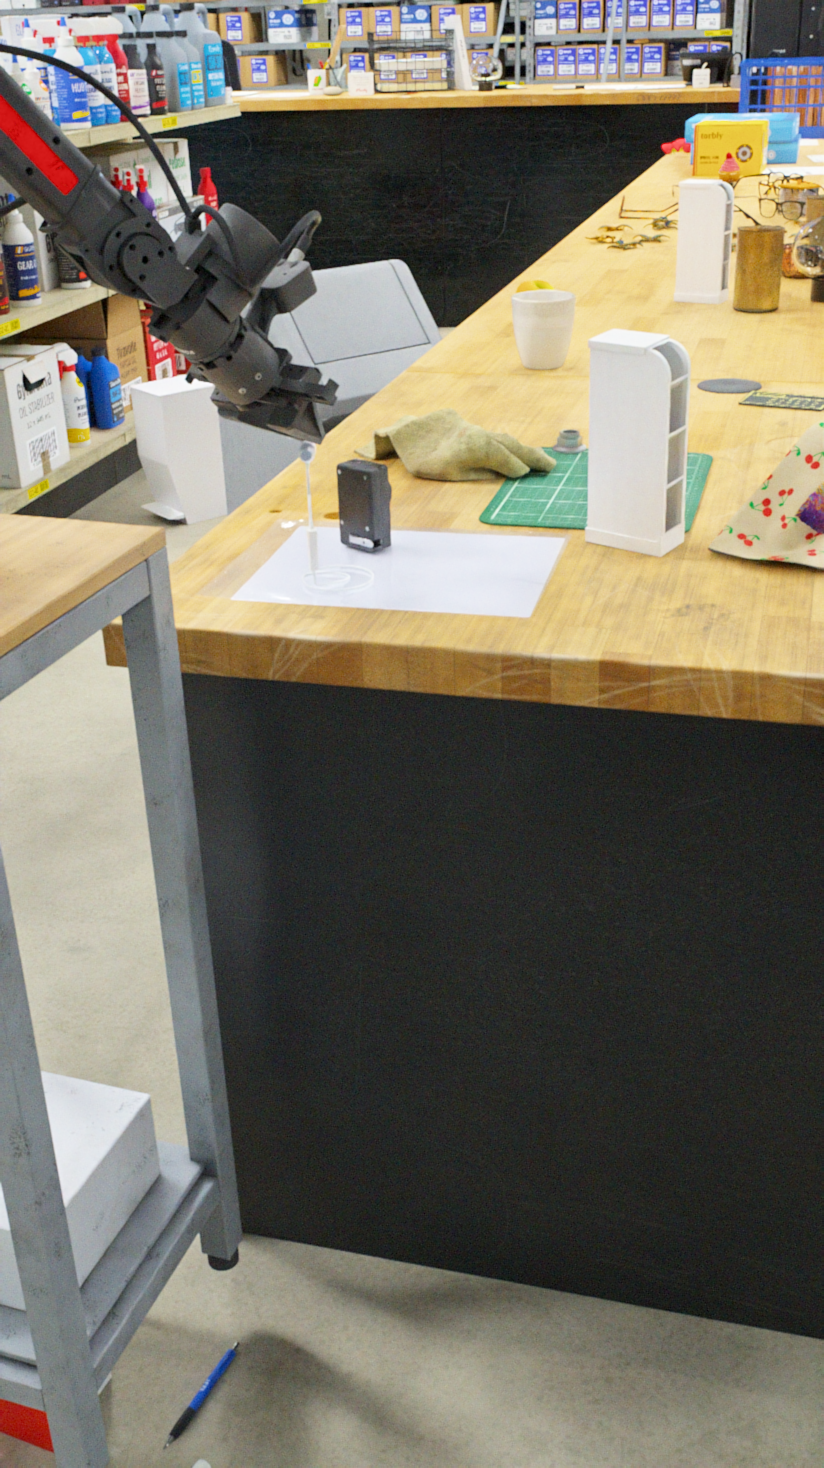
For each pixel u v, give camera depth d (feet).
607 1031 4.836
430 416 5.675
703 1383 5.017
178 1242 4.719
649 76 27.098
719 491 5.309
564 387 6.823
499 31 25.646
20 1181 3.840
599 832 4.523
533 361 7.137
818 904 4.430
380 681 4.199
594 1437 4.843
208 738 4.758
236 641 4.268
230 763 4.777
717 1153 4.931
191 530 13.532
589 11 26.844
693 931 4.586
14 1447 4.881
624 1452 4.789
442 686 4.153
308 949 5.020
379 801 4.687
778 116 15.763
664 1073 4.848
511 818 4.585
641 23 26.754
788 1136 4.824
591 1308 5.321
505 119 20.225
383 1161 5.348
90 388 14.673
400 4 33.278
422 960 4.912
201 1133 4.895
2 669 3.430
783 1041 4.671
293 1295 5.420
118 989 7.166
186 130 21.447
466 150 20.534
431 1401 4.988
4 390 12.570
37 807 8.855
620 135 19.924
